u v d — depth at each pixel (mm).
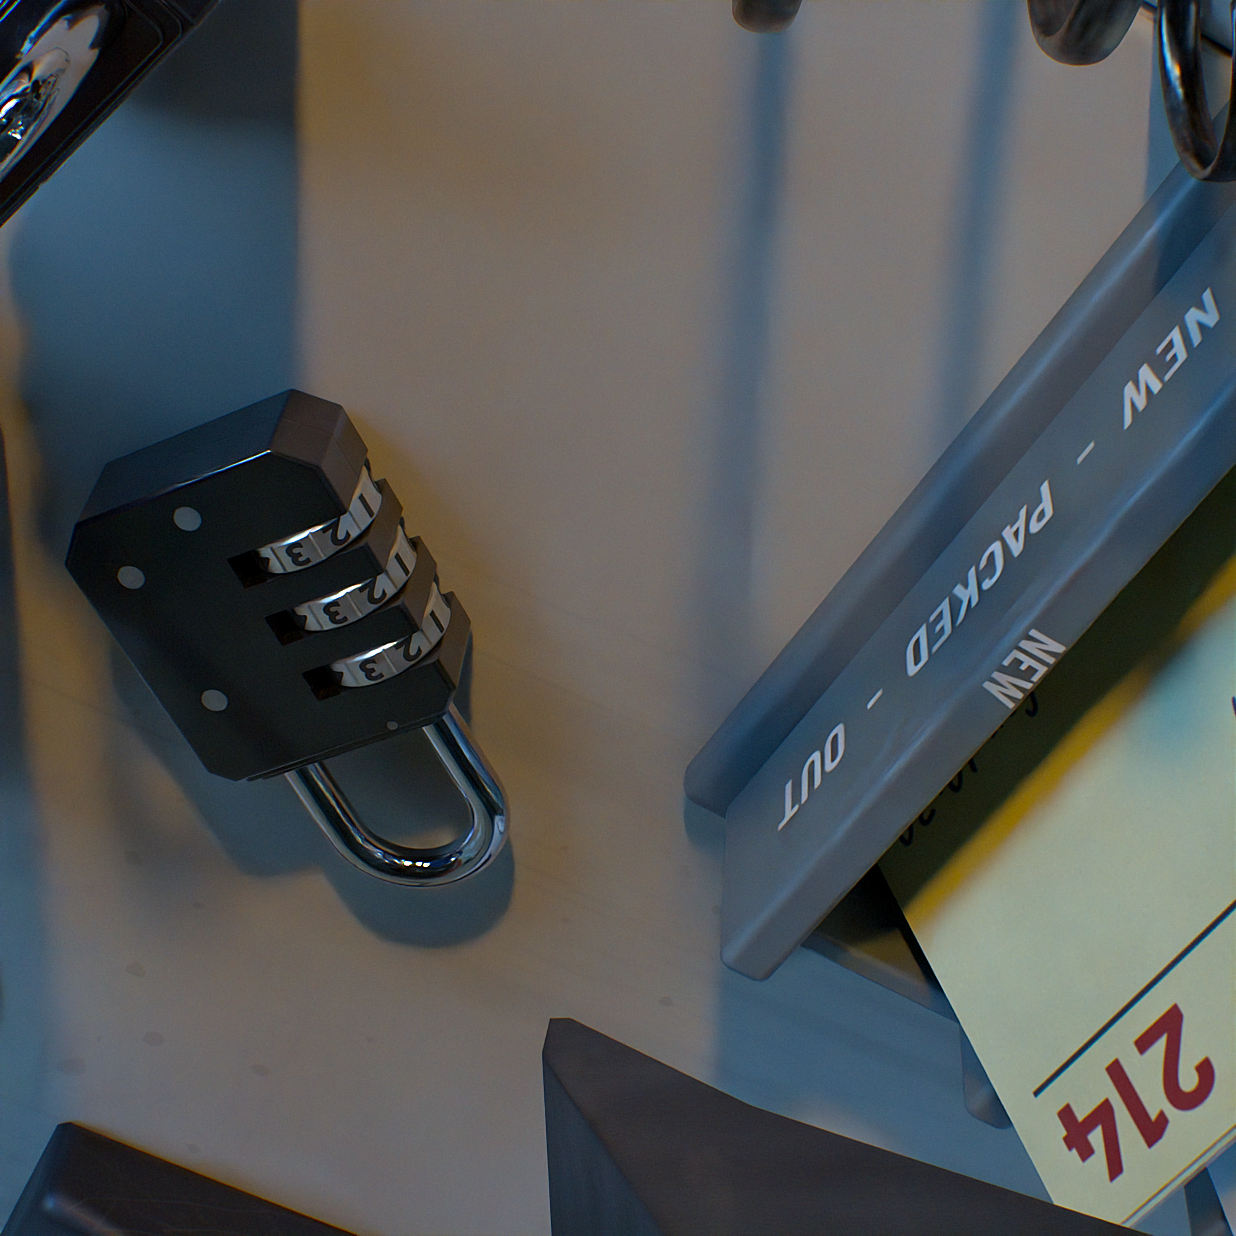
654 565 316
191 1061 379
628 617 321
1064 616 266
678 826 342
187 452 300
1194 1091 273
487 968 362
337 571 298
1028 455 289
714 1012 364
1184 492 255
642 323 295
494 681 329
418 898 354
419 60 276
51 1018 376
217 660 308
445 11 272
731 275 290
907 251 286
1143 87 271
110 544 298
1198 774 280
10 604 327
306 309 297
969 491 297
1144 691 289
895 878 319
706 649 324
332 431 297
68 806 348
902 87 274
